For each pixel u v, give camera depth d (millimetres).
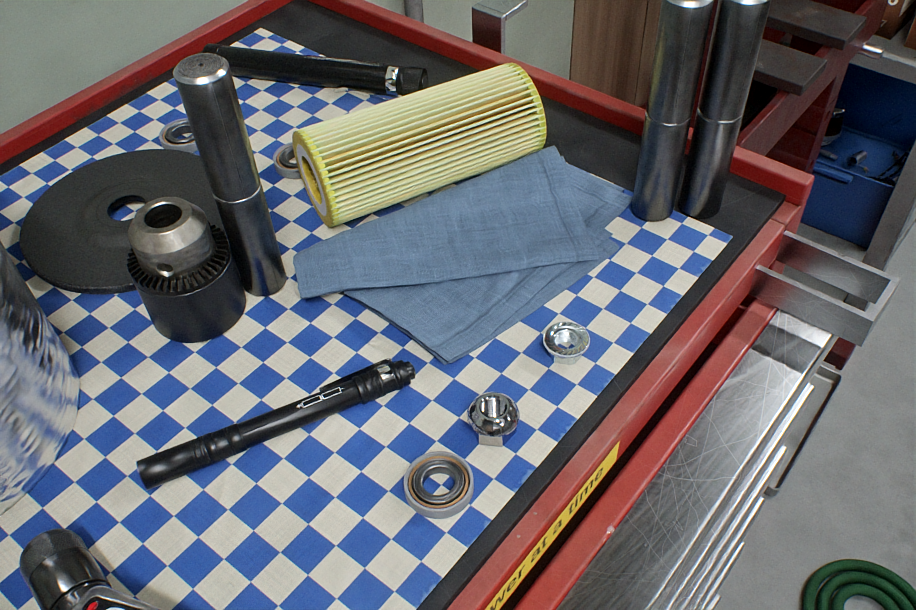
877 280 492
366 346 447
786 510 1446
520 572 384
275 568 366
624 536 418
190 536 377
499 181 506
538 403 419
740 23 411
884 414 1570
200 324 440
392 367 419
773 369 484
